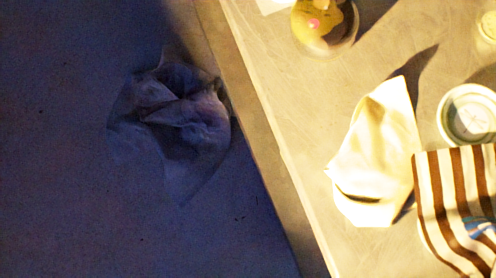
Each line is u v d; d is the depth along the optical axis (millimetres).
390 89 1387
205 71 2381
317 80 1406
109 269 2246
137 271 2245
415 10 1436
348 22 1337
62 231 2271
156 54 2394
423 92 1400
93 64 2387
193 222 2277
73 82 2375
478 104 1385
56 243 2263
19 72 2383
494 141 1361
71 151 2326
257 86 1409
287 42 1422
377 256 1334
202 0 2172
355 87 1402
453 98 1382
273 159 2070
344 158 1348
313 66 1412
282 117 1390
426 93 1400
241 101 2106
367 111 1377
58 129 2341
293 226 2029
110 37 2407
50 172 2311
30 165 2316
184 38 2406
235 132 2338
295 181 1378
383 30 1427
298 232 2026
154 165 2316
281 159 2070
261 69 1410
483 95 1383
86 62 2389
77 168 2314
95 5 2432
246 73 2124
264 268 2247
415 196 1354
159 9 2428
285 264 2249
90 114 2352
